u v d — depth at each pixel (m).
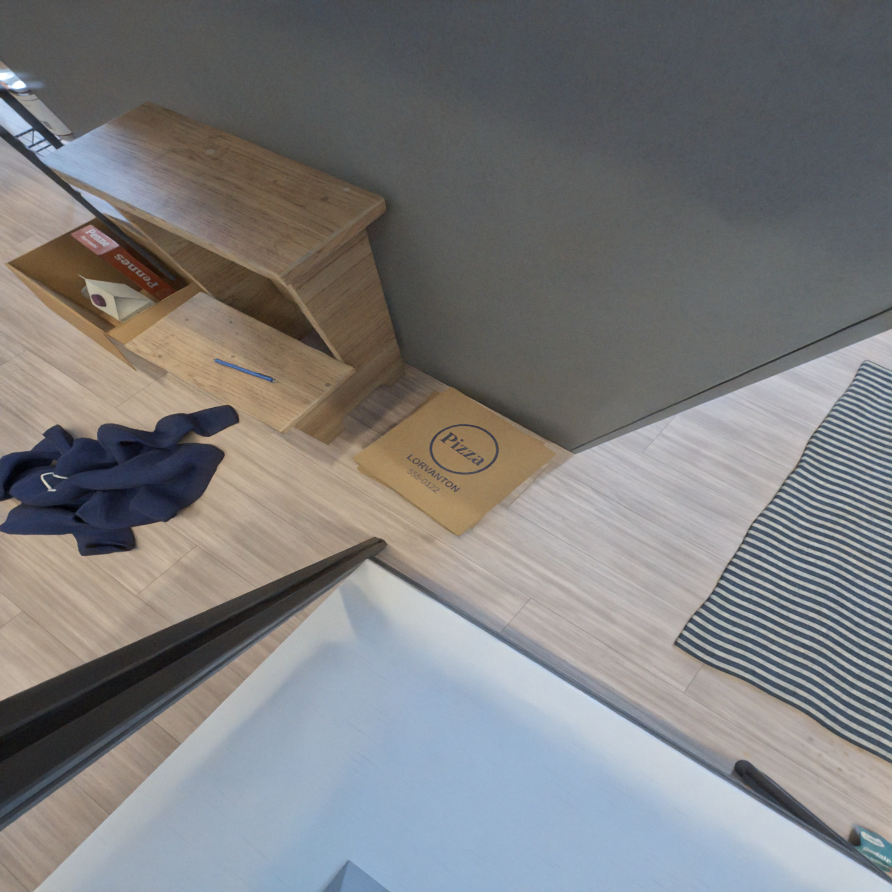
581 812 0.417
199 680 0.179
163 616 0.686
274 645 0.672
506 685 0.458
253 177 0.375
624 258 0.293
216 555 0.722
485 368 0.639
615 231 0.276
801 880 0.400
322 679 0.459
